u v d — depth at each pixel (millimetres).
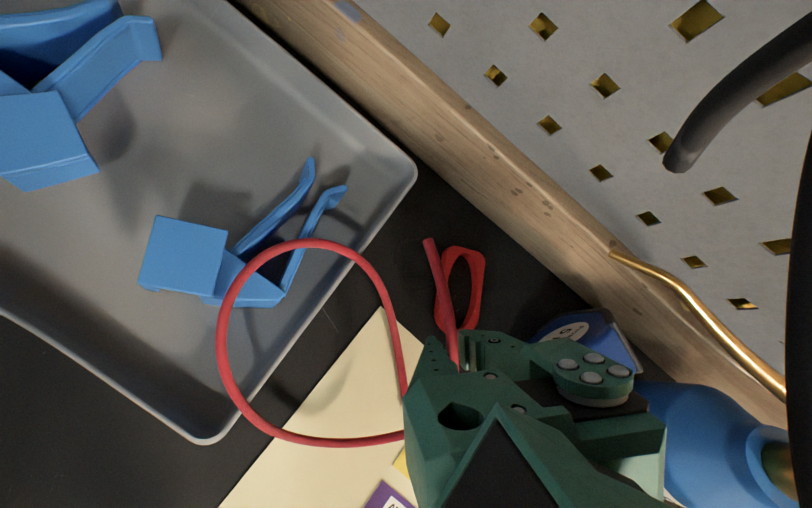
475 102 249
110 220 244
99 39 227
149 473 232
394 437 242
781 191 193
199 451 241
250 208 269
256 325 258
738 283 242
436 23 240
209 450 243
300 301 269
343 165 293
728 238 223
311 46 287
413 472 133
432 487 112
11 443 218
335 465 261
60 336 216
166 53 270
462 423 127
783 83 178
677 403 269
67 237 236
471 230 320
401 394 278
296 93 290
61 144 205
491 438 98
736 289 246
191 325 248
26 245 230
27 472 218
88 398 230
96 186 245
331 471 260
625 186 234
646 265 170
